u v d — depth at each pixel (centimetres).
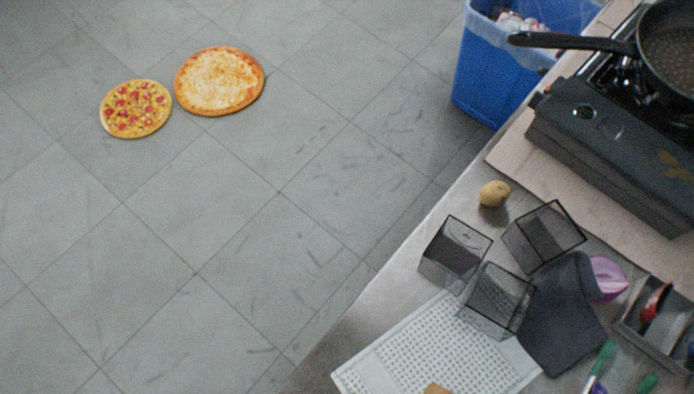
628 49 73.1
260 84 192.9
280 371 149.0
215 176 177.3
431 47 203.4
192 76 195.0
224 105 189.1
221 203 172.8
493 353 70.5
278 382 147.7
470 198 81.3
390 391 68.3
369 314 73.0
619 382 69.2
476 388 68.5
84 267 162.6
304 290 159.7
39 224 169.0
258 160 180.2
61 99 191.3
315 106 190.5
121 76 196.3
